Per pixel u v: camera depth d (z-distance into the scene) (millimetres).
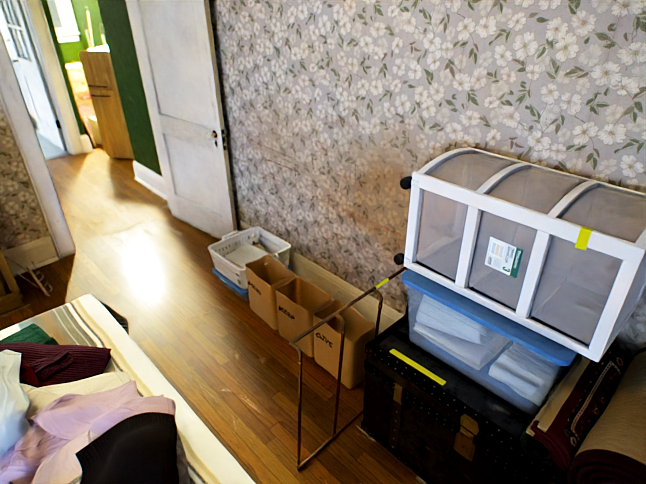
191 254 3238
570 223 1161
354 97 2063
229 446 1927
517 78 1510
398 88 1870
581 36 1333
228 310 2699
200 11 2515
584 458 1150
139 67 3517
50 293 2862
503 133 1614
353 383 2159
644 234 1087
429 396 1578
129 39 3466
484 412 1474
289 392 2170
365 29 1883
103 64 4361
